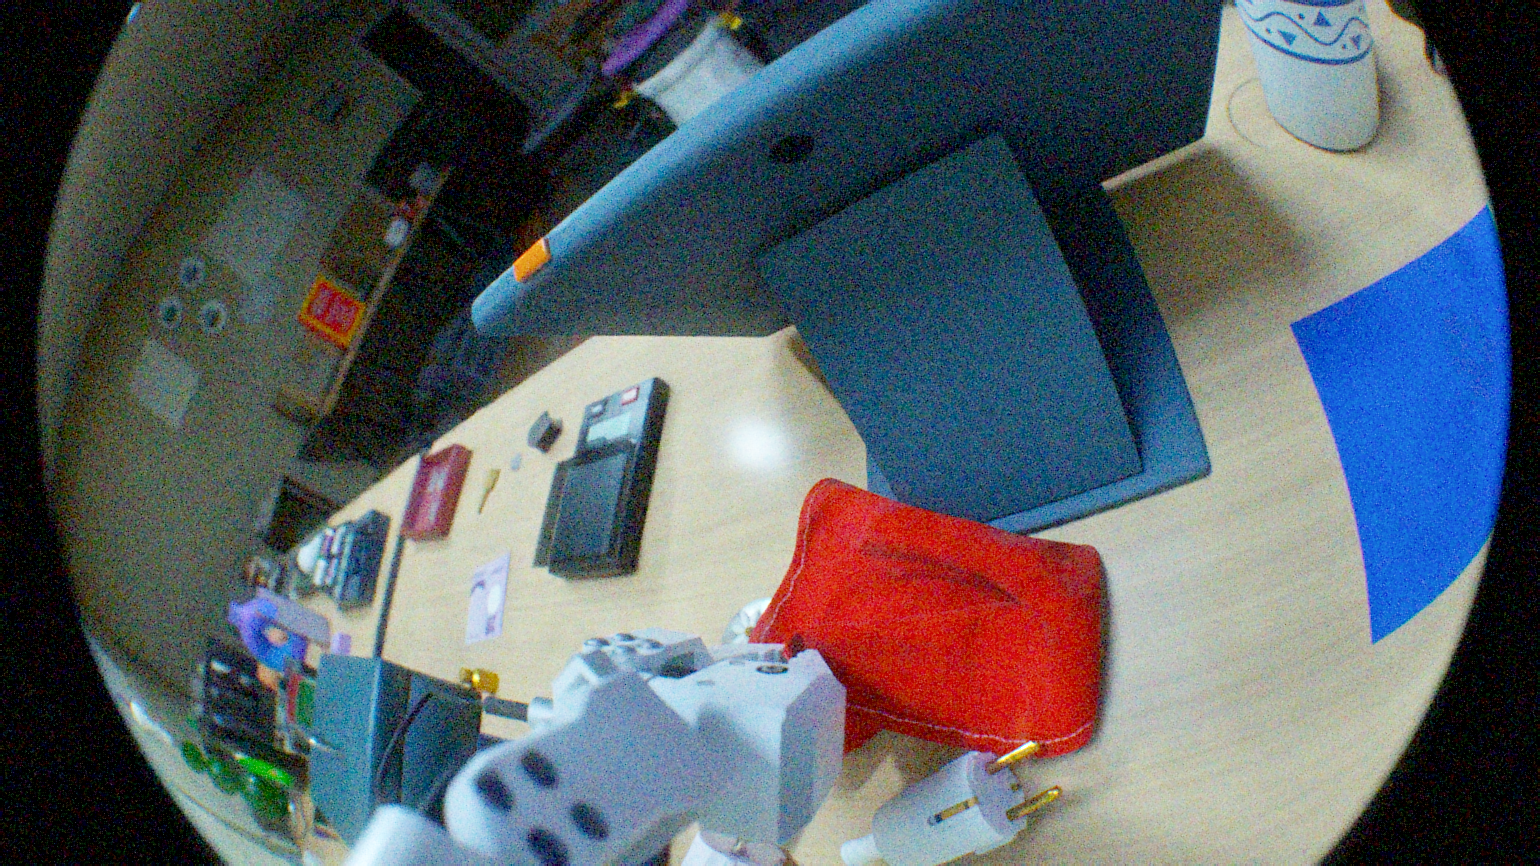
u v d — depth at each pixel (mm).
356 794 283
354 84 3372
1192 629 155
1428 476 104
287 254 2764
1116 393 181
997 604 196
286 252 2760
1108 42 131
